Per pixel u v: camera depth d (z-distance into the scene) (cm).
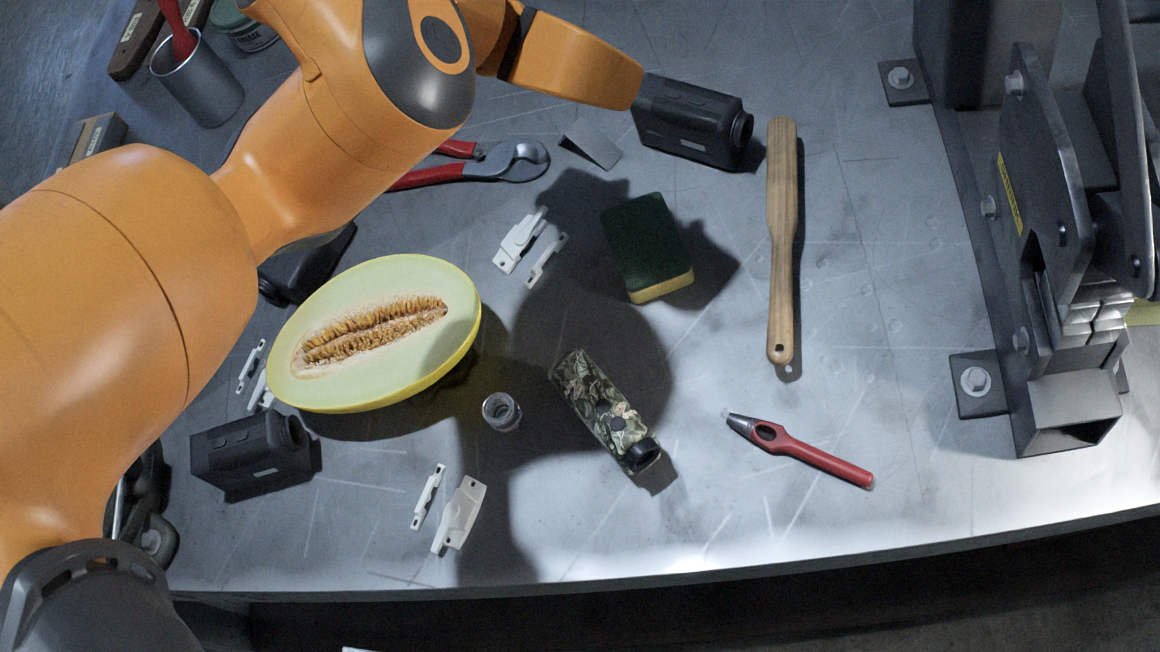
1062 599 140.2
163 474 92.7
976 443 73.8
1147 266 42.1
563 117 98.7
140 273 28.2
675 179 91.9
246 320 35.1
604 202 92.8
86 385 25.7
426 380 81.7
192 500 90.5
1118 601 136.9
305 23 47.0
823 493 75.6
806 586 133.1
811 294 83.2
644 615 137.4
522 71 61.8
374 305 85.8
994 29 67.2
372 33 46.5
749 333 83.2
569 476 81.8
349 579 82.6
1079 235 49.1
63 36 293.3
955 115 77.5
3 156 271.6
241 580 85.3
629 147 94.9
